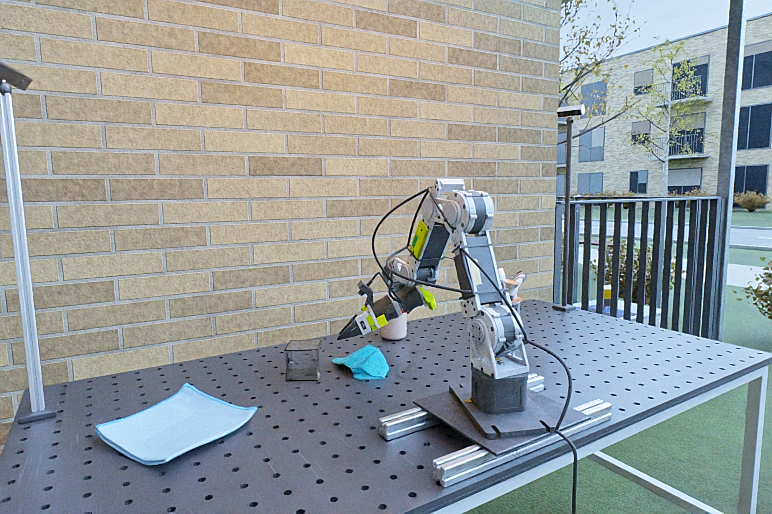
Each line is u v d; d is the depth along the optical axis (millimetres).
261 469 765
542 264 2050
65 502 690
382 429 859
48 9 1152
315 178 1520
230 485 724
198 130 1340
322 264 1561
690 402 1066
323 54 1491
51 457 814
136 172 1277
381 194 1640
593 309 2704
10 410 1197
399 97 1636
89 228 1238
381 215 1648
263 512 662
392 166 1650
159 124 1292
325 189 1540
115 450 829
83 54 1195
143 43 1255
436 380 1117
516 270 1981
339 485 720
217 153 1371
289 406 992
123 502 688
